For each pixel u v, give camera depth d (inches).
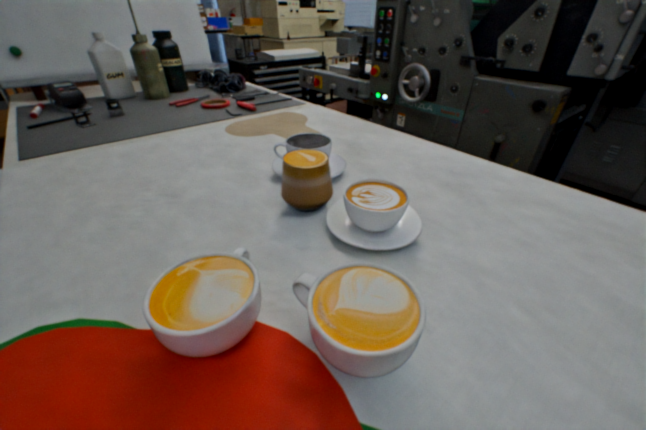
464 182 23.99
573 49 44.30
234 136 32.18
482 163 27.04
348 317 10.37
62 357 11.67
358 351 9.19
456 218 19.79
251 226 18.84
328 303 10.87
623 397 10.65
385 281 11.78
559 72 46.48
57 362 11.50
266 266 15.92
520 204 21.31
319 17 164.44
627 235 18.45
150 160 26.89
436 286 14.87
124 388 10.74
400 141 31.42
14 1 39.96
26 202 20.91
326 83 82.28
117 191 22.28
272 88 124.37
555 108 45.24
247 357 11.74
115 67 42.52
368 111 79.06
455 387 10.88
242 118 37.68
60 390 10.66
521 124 49.24
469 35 51.33
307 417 10.03
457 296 14.36
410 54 59.58
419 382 11.01
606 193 97.69
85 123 34.83
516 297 14.35
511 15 48.45
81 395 10.53
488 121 52.99
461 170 25.80
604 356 11.92
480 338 12.52
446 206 21.00
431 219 19.67
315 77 84.47
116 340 12.29
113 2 46.06
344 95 78.71
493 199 21.85
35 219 19.24
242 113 39.08
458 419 10.02
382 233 17.92
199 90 49.90
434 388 10.84
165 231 18.33
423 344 12.27
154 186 22.96
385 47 60.90
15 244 17.20
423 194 22.35
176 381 10.96
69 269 15.60
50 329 12.68
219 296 11.14
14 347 11.99
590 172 93.84
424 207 20.86
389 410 10.23
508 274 15.60
